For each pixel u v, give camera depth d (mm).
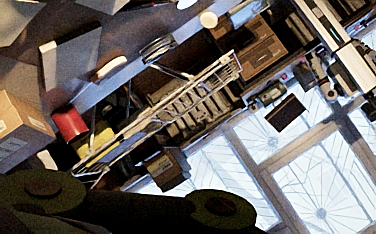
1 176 1417
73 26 913
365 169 4242
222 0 1288
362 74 2786
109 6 881
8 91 993
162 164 3818
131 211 74
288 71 3853
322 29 2843
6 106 961
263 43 3613
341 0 4401
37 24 820
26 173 77
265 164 4442
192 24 1326
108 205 74
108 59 1187
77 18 893
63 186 76
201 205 79
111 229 71
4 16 694
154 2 1026
